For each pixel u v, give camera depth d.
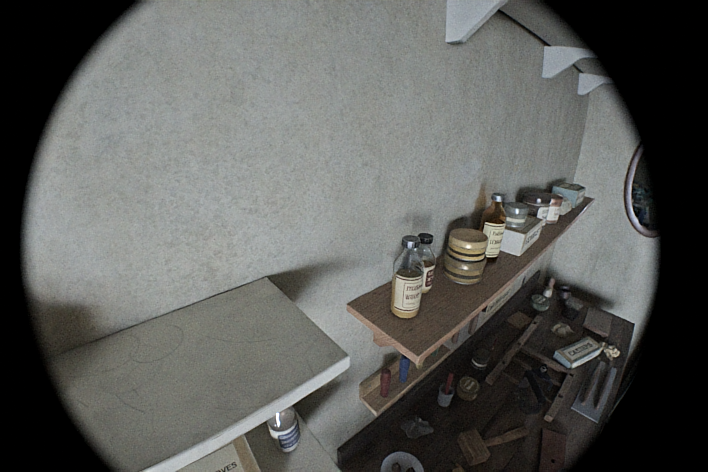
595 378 1.038
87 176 0.274
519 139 0.927
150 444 0.212
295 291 0.518
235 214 0.400
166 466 0.201
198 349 0.318
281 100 0.385
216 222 0.387
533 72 0.853
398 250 0.680
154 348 0.318
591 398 0.974
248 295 0.417
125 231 0.317
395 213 0.626
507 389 1.083
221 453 0.437
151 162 0.312
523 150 0.979
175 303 0.385
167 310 0.381
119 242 0.317
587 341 1.208
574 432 0.865
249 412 0.246
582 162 1.633
